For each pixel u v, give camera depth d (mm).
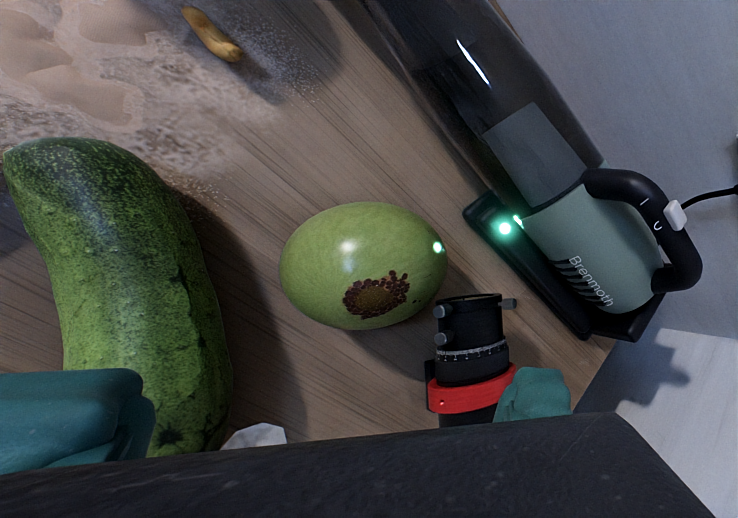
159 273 151
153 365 145
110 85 165
